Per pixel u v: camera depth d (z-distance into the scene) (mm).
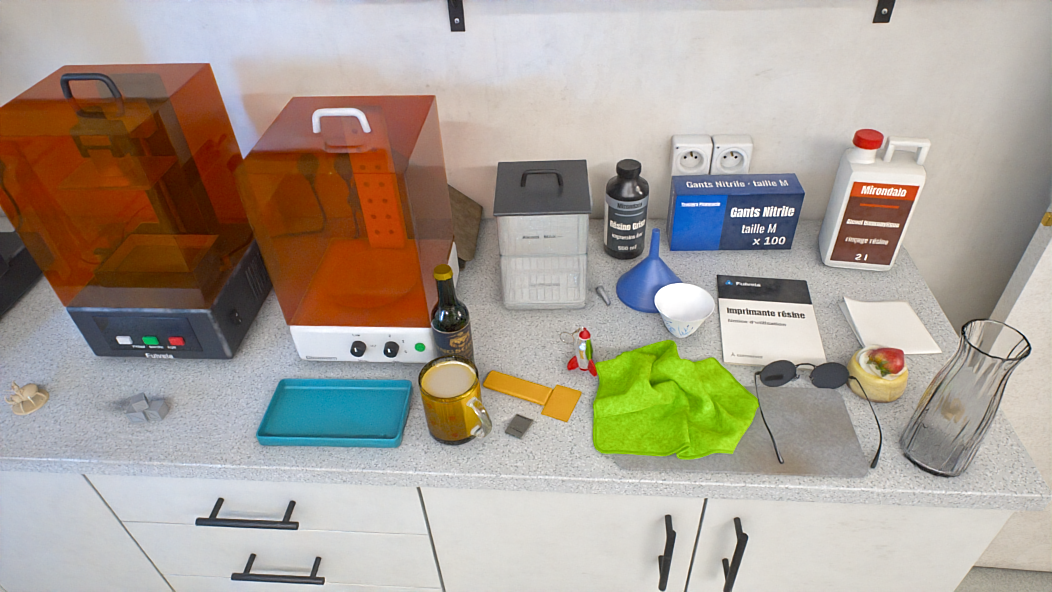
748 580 1043
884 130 1178
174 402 1006
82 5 1142
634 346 1052
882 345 963
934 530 921
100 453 940
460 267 1207
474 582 1113
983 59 1089
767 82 1139
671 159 1213
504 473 884
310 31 1141
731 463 875
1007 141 1174
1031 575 1634
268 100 1229
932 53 1089
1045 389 1257
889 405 941
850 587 1034
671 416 916
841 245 1139
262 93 1221
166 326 1013
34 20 1165
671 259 1216
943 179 1230
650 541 993
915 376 979
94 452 941
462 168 1289
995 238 1301
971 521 902
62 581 1226
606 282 1175
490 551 1045
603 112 1195
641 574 1056
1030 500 831
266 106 1237
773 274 1171
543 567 1065
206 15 1137
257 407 991
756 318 1081
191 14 1138
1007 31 1059
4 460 946
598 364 993
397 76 1181
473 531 1011
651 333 1072
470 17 1107
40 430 976
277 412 978
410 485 911
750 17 1074
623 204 1143
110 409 1001
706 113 1182
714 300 1126
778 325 1067
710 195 1156
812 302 1111
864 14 1059
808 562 997
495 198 1033
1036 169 1204
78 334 1133
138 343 1042
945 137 1178
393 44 1145
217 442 945
